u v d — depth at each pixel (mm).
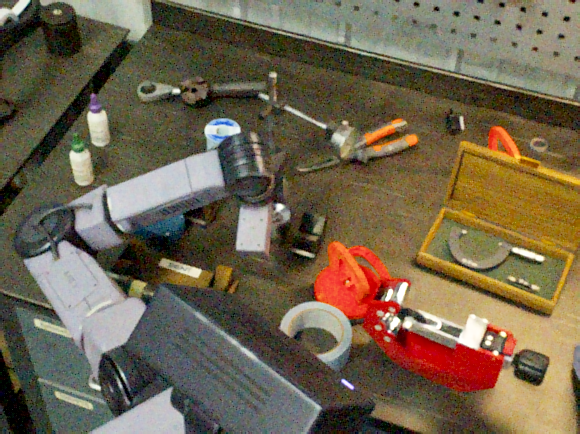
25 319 1616
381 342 1432
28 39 2038
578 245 1625
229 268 1527
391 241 1623
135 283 1483
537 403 1418
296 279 1565
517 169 1565
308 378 805
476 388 1402
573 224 1569
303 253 1585
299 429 760
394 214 1665
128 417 1027
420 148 1778
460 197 1637
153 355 827
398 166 1745
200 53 1956
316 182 1715
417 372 1443
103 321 1182
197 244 1612
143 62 1933
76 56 2004
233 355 794
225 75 1911
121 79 1896
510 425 1393
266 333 869
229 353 796
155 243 1612
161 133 1794
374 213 1666
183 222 1609
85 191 1690
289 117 1830
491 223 1655
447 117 1818
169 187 1337
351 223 1649
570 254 1577
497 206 1614
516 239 1607
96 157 1748
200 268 1577
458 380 1409
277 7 1943
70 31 1964
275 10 1950
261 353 795
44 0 2180
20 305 1575
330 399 782
